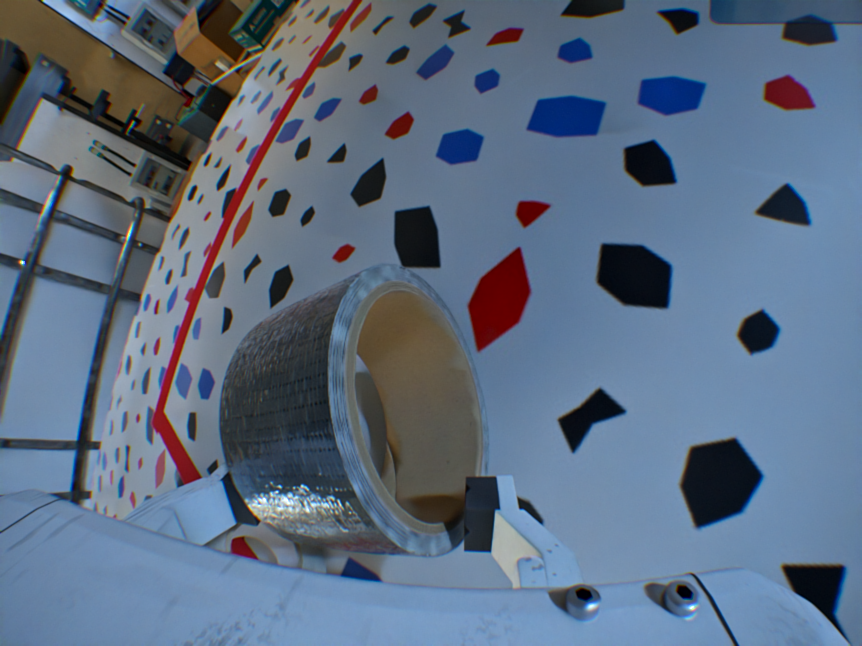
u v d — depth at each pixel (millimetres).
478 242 172
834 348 85
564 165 157
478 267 168
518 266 158
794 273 97
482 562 132
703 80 127
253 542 205
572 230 148
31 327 588
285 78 372
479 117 192
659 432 112
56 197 594
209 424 263
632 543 106
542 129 168
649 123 138
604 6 165
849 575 67
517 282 156
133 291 801
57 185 595
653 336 121
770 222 104
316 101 305
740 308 106
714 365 107
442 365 149
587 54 164
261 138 350
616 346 128
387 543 74
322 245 234
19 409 564
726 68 122
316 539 86
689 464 104
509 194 169
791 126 104
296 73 359
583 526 117
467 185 184
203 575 52
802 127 101
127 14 1812
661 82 139
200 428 270
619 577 104
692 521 98
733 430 98
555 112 166
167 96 3226
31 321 588
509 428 142
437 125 208
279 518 85
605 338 131
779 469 87
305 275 236
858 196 87
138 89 2953
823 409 84
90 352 708
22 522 54
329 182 251
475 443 135
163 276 414
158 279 425
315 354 77
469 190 182
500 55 197
